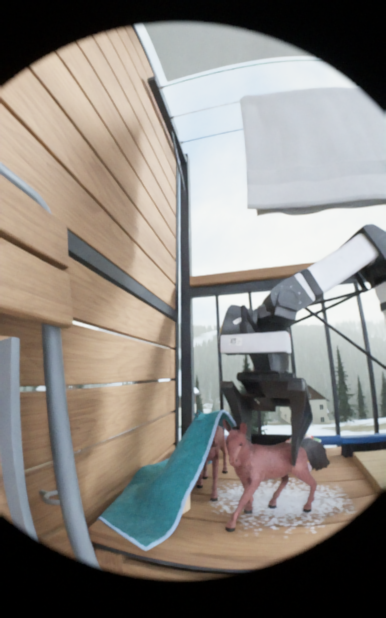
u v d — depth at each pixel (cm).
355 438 49.4
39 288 21.6
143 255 60.8
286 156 63.5
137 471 45.6
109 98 48.7
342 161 58.1
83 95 39.5
